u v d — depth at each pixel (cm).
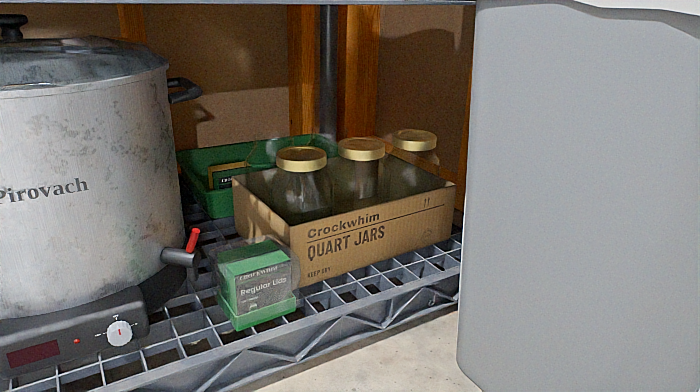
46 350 52.1
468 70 114.1
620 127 38.7
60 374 53.1
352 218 69.9
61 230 51.2
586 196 42.8
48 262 51.6
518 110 47.0
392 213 74.0
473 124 52.8
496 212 52.7
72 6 104.1
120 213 55.2
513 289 53.1
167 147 61.8
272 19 127.3
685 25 33.2
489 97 49.8
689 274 36.8
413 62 130.6
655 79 35.7
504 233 52.4
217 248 80.9
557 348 49.7
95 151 51.0
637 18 35.8
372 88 146.4
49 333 51.7
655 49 35.2
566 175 44.1
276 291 62.1
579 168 42.7
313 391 61.7
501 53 47.2
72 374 53.6
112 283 56.7
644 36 35.6
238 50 125.6
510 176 49.8
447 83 120.9
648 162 37.5
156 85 57.7
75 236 52.2
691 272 36.6
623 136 38.7
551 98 43.6
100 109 50.3
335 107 118.4
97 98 49.8
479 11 48.6
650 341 40.7
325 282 70.9
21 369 51.5
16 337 50.2
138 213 57.3
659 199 37.4
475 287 58.6
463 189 109.9
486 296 57.2
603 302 43.8
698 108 33.7
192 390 57.6
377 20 139.0
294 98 134.1
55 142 48.1
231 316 61.0
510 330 55.0
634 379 42.8
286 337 62.4
